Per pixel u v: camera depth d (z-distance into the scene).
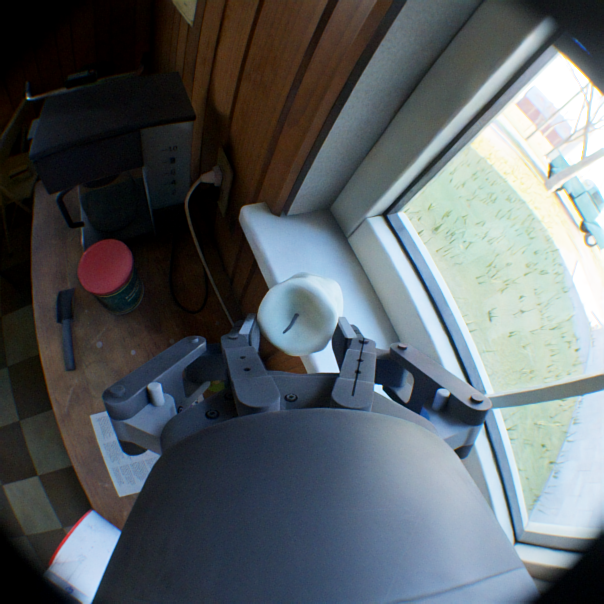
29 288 1.066
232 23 0.237
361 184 0.285
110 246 0.403
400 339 0.312
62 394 0.381
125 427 0.071
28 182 0.845
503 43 0.099
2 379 0.848
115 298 0.412
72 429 0.366
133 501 0.361
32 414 0.876
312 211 0.341
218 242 0.588
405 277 0.287
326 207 0.346
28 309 1.032
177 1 0.385
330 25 0.135
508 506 0.228
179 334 0.512
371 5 0.102
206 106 0.413
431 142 0.195
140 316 0.495
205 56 0.345
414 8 0.100
